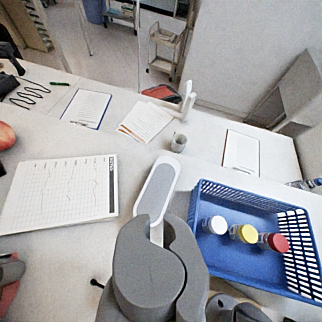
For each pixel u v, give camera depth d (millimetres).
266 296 347
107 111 876
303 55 1326
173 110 957
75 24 2852
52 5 3096
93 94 921
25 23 2004
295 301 351
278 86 1611
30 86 888
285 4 1177
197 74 1829
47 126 487
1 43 791
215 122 957
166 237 158
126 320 73
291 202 476
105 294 86
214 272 282
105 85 982
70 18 2937
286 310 340
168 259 98
